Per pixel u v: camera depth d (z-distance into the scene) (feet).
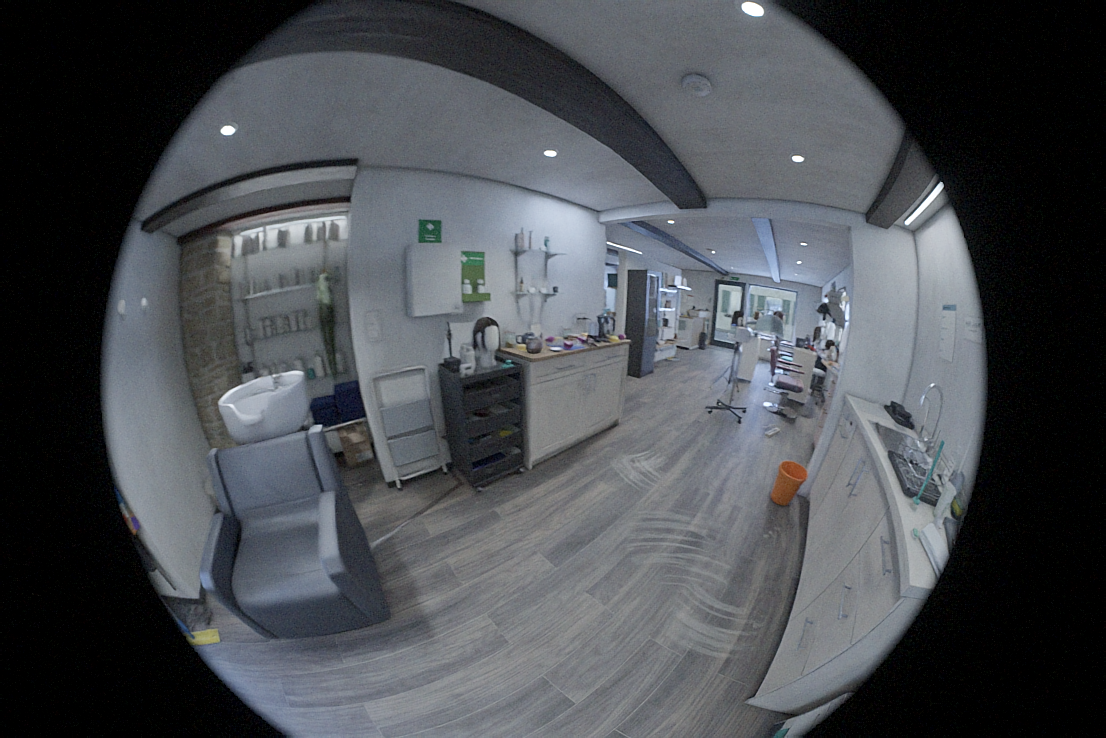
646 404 10.691
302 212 4.417
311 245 5.150
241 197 2.124
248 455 2.239
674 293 16.917
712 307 24.205
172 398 1.781
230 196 1.701
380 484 5.625
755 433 7.862
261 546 1.803
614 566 3.863
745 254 12.628
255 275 4.161
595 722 1.237
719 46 0.687
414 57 1.035
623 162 4.196
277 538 2.087
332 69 0.774
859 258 2.593
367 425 6.832
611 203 6.917
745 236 9.150
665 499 5.423
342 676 1.232
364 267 4.205
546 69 1.521
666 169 3.747
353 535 2.865
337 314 5.918
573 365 6.456
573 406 7.100
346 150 2.648
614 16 0.712
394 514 4.776
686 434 8.215
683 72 1.340
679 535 4.355
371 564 3.082
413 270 4.475
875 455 1.541
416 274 4.537
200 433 2.875
